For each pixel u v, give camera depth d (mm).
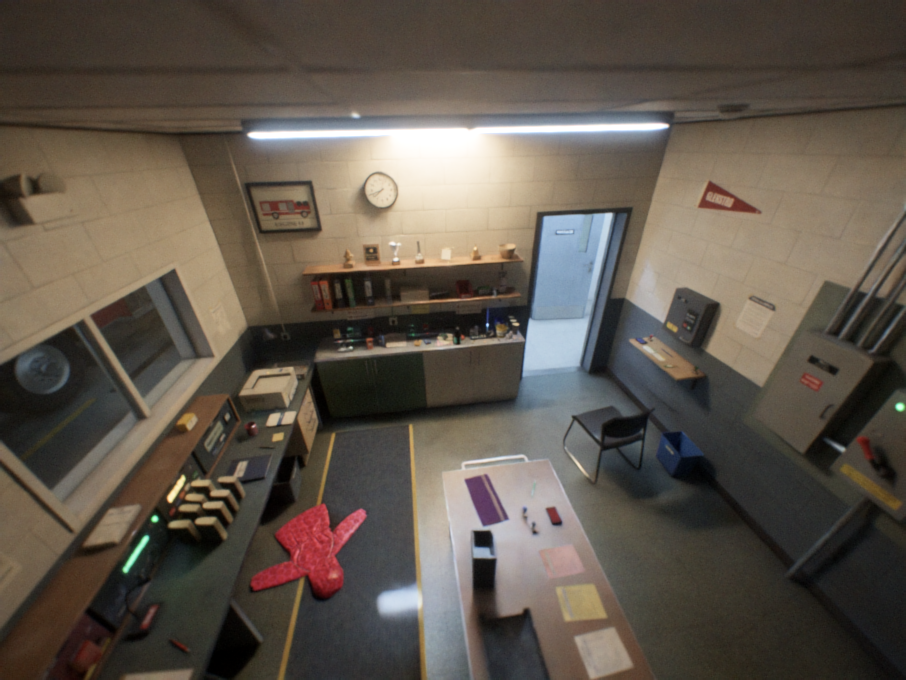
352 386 3704
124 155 2182
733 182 2639
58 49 496
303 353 3805
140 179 2300
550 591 1751
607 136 3150
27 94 850
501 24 443
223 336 3144
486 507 2161
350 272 3248
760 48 597
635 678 1461
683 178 3098
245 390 2918
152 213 2382
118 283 2053
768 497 2578
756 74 832
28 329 1549
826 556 2233
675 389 3413
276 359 3709
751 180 2502
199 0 336
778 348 2416
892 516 1885
